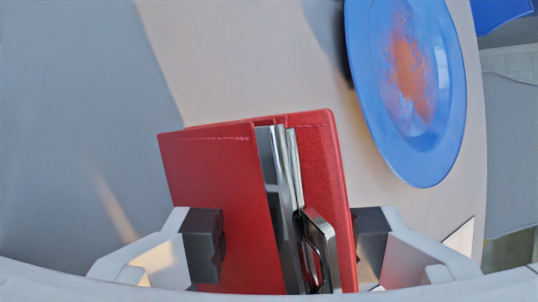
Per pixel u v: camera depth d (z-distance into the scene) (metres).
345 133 0.209
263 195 0.082
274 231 0.082
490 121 0.717
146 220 0.133
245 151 0.084
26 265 0.053
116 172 0.125
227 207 0.098
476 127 0.376
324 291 0.078
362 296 0.050
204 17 0.149
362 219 0.090
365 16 0.198
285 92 0.179
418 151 0.238
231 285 0.112
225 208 0.099
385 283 0.085
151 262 0.076
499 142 0.704
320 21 0.197
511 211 0.669
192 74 0.146
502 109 0.688
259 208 0.085
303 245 0.079
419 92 0.261
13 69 0.098
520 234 1.795
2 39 0.093
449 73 0.288
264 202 0.083
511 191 0.677
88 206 0.118
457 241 0.337
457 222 0.335
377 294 0.050
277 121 0.090
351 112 0.213
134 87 0.130
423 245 0.074
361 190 0.219
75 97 0.115
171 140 0.122
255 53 0.167
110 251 0.122
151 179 0.135
